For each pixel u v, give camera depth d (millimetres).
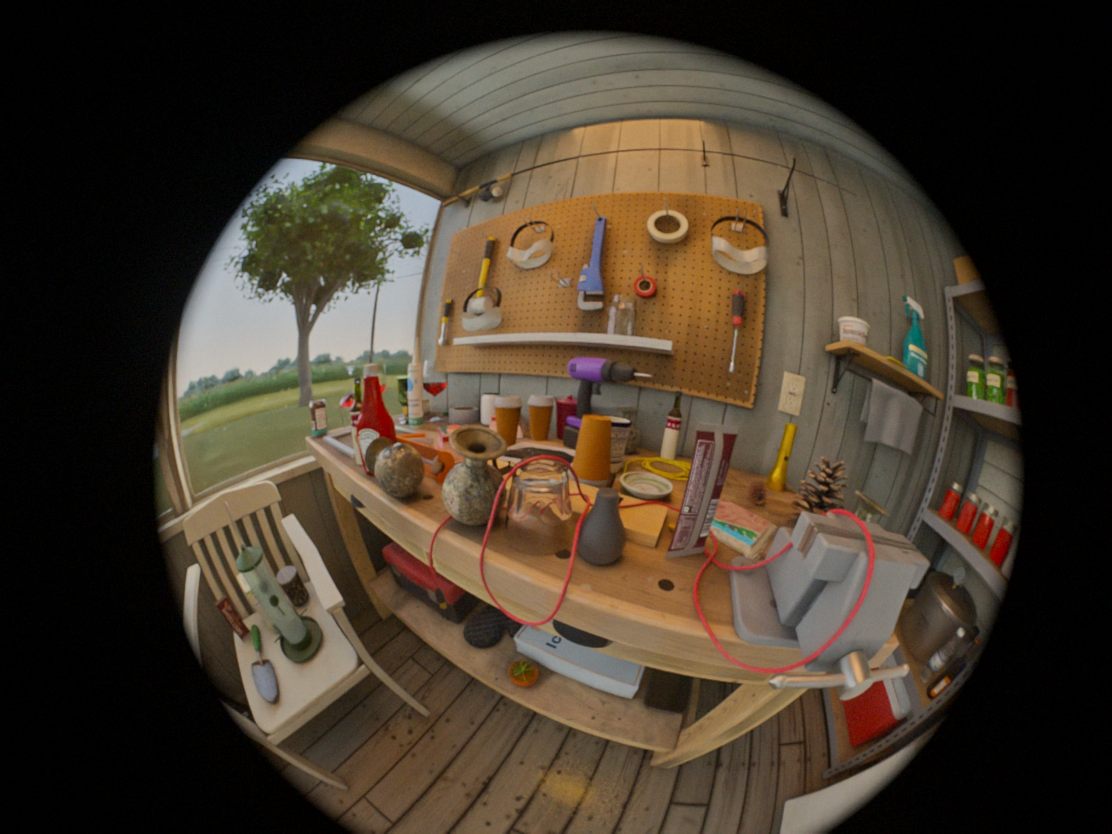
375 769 230
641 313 642
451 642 676
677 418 637
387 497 338
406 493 332
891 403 355
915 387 315
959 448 264
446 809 209
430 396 1052
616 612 218
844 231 304
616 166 496
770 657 173
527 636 683
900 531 474
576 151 497
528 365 809
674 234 500
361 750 268
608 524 263
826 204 287
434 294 893
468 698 655
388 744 351
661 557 299
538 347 778
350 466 415
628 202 527
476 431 292
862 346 351
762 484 465
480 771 392
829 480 296
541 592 244
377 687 544
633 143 428
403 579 785
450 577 414
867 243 275
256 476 397
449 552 288
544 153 527
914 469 414
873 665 121
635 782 411
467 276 787
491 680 583
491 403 822
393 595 779
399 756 329
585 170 529
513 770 425
